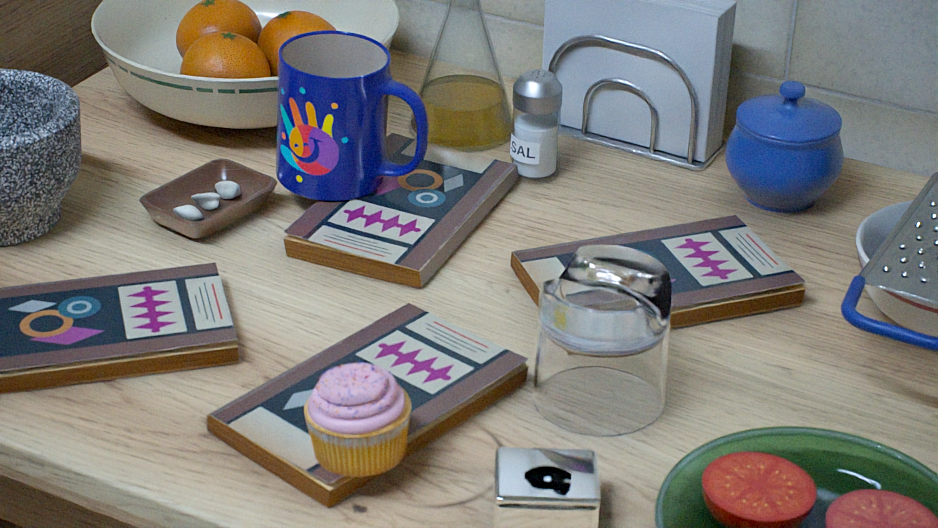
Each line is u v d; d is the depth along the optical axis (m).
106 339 1.127
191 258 1.250
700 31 1.330
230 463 1.048
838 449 1.071
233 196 1.309
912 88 1.355
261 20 1.544
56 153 1.228
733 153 1.312
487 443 1.070
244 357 1.145
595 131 1.419
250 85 1.333
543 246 1.242
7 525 1.637
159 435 1.071
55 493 1.062
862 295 1.224
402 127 1.434
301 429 1.051
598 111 1.409
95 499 1.046
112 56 1.368
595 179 1.363
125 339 1.127
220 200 1.313
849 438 1.081
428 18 1.539
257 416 1.062
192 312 1.158
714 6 1.334
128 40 1.476
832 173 1.299
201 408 1.095
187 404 1.099
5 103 1.300
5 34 1.457
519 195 1.339
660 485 1.038
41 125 1.299
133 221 1.294
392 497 1.023
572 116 1.424
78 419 1.083
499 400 1.108
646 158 1.395
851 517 0.962
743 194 1.339
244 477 1.037
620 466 1.053
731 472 0.995
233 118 1.360
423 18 1.542
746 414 1.100
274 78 1.333
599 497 0.981
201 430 1.076
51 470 1.053
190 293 1.179
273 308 1.196
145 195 1.283
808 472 1.051
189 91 1.343
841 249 1.278
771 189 1.296
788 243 1.284
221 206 1.305
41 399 1.101
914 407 1.110
